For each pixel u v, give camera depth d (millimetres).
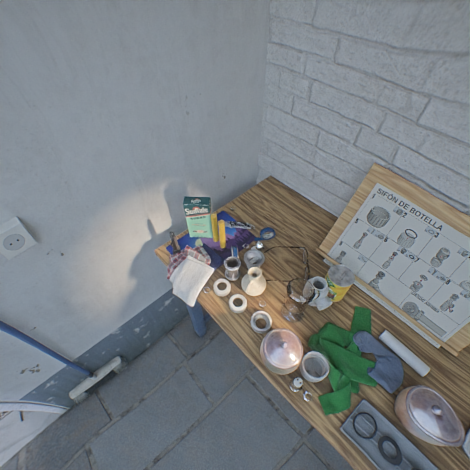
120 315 1231
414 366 713
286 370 676
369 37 652
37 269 794
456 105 603
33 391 1110
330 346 743
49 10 498
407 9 589
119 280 1085
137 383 1500
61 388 1242
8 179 596
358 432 640
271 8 795
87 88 603
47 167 646
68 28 520
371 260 855
